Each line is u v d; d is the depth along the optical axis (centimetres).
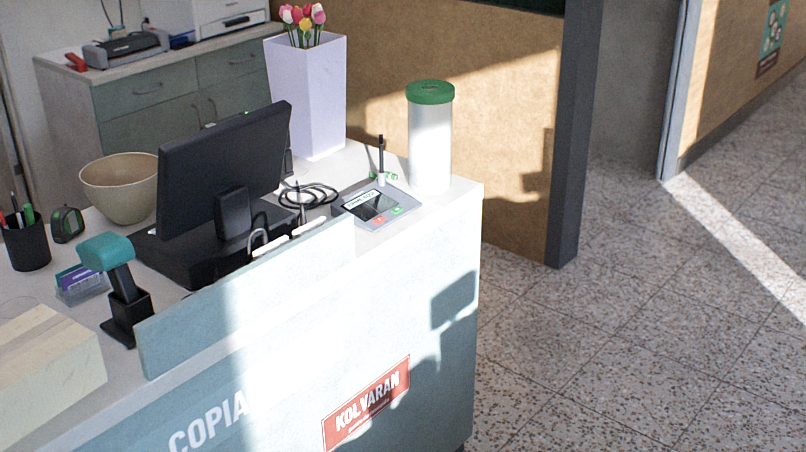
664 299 304.7
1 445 115.3
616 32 391.0
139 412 130.1
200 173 146.5
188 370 135.3
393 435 196.7
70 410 123.8
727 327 288.2
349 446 182.7
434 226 180.7
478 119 320.9
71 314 146.6
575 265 327.2
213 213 156.1
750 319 292.2
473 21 303.9
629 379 264.3
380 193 182.0
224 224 155.4
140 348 126.8
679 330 287.3
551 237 319.5
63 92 324.5
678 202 374.4
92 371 126.3
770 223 355.4
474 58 310.4
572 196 312.1
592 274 321.0
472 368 218.5
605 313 297.4
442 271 190.3
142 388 128.5
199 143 141.4
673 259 330.0
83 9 344.6
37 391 118.3
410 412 199.6
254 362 148.3
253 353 147.3
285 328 152.2
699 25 362.5
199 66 343.5
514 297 307.7
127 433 129.4
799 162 411.9
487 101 314.4
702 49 375.1
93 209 183.4
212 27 346.1
